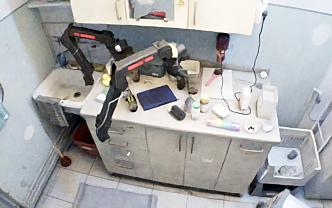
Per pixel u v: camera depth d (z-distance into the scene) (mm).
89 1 1077
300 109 1752
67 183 1952
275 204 1038
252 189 1849
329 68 1433
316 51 1375
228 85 1499
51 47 1807
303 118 1813
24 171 1646
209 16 1016
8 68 1395
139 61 1011
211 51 1575
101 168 2066
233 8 963
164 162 1611
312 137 1588
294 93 1658
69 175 2011
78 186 1934
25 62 1556
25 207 1544
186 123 1295
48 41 1764
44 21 1657
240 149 1278
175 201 1831
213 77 1537
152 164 1668
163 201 1834
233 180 1610
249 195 1830
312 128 1795
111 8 1085
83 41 1727
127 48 1359
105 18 1131
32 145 1735
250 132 1213
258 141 1215
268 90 1302
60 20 1625
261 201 1661
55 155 2040
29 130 1686
